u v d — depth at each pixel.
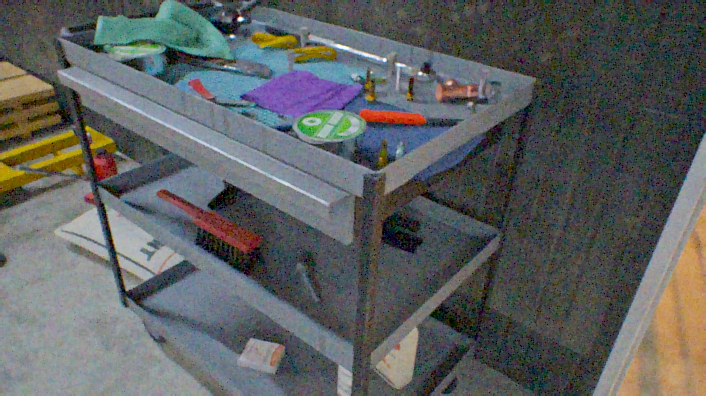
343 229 0.753
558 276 1.255
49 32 2.452
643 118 1.002
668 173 1.013
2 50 2.905
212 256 1.125
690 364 1.554
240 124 0.808
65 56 1.094
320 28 1.266
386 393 1.264
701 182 0.983
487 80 1.048
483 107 0.970
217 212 1.261
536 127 1.143
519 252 1.298
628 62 0.981
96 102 1.088
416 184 0.857
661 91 0.965
